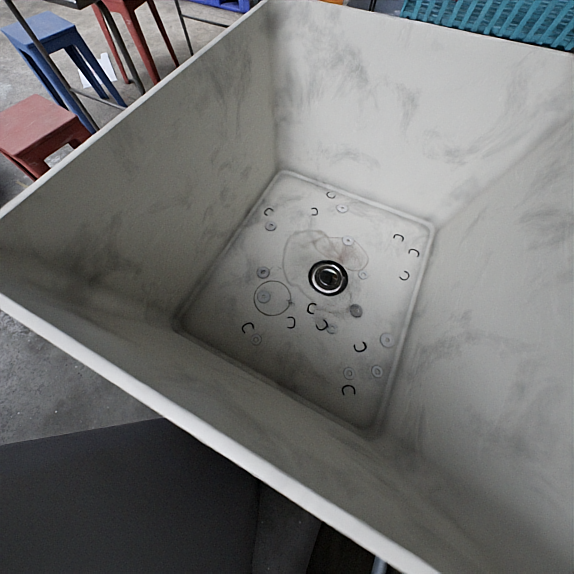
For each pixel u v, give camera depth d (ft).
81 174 0.731
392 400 1.276
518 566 0.488
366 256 1.715
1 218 0.610
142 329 0.973
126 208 0.911
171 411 0.426
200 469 1.708
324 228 1.817
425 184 1.601
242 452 0.401
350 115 1.466
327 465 0.536
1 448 0.996
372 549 0.352
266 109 1.506
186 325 1.509
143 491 1.196
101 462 1.233
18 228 0.648
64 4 2.213
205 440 0.408
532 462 0.575
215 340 1.470
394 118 1.371
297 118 1.637
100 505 0.986
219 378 0.830
